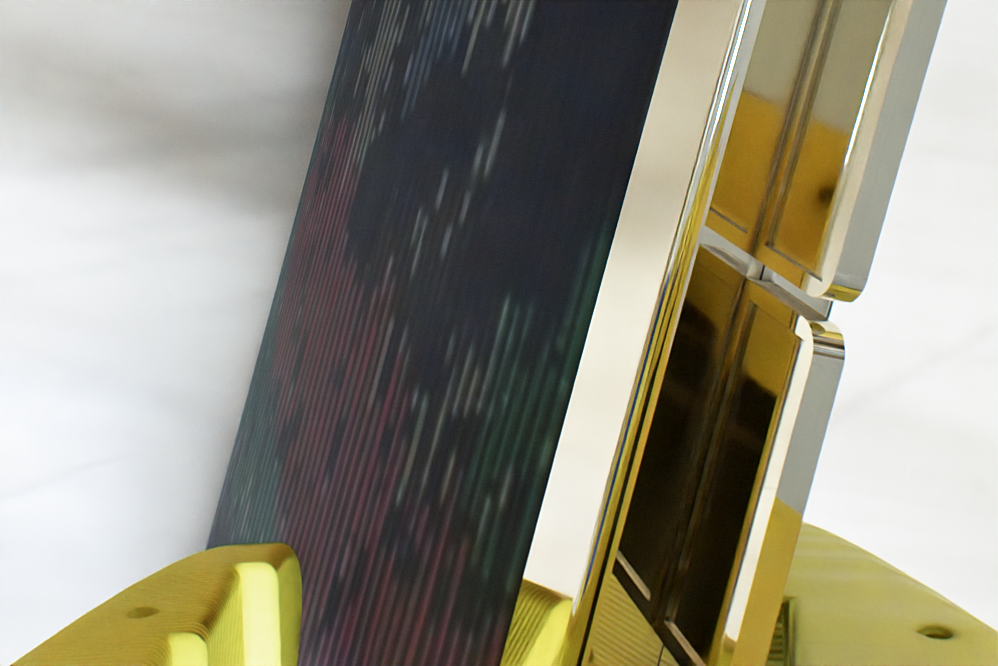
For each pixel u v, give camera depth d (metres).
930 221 0.158
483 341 0.090
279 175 0.138
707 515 0.074
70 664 0.080
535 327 0.086
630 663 0.076
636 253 0.078
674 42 0.079
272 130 0.138
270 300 0.140
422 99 0.104
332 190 0.119
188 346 0.138
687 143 0.075
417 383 0.096
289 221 0.139
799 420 0.069
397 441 0.097
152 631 0.083
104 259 0.135
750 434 0.072
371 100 0.114
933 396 0.161
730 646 0.070
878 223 0.068
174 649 0.082
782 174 0.074
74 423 0.136
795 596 0.083
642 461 0.075
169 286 0.137
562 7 0.090
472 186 0.095
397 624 0.092
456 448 0.090
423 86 0.105
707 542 0.074
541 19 0.092
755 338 0.074
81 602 0.139
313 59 0.138
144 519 0.139
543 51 0.091
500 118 0.094
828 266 0.069
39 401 0.135
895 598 0.083
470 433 0.089
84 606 0.139
